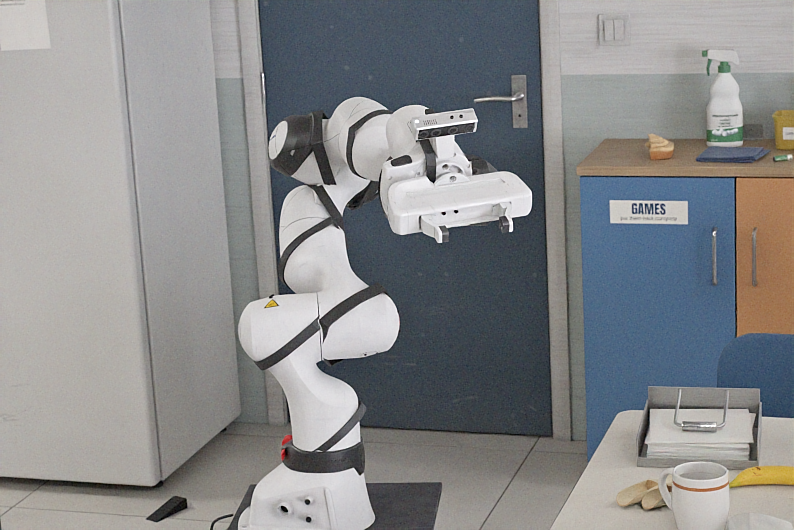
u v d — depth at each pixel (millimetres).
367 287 2774
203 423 5112
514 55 4881
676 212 4443
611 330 4573
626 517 2618
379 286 2779
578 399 5075
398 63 4987
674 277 4487
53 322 4766
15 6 4563
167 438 4874
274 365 2753
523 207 2413
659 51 4757
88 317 4729
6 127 4660
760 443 2880
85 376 4778
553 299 5009
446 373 5180
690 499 2512
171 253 4872
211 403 5165
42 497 4883
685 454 2816
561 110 4868
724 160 4430
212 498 4807
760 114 4718
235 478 4949
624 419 3047
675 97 4775
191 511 4722
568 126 4883
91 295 4710
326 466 2780
